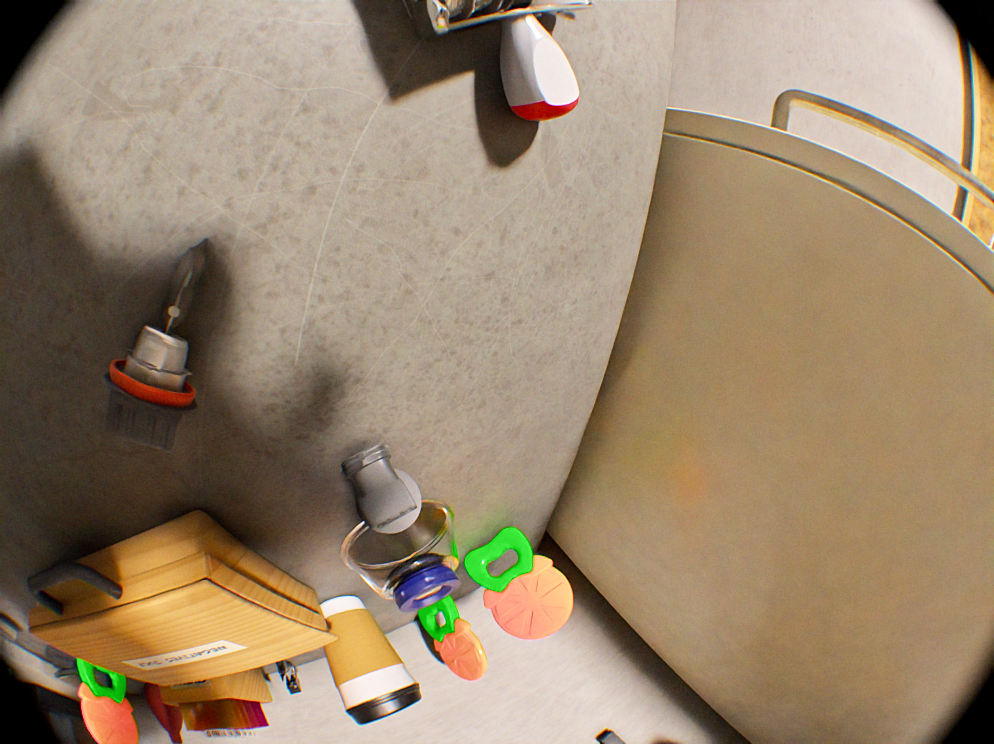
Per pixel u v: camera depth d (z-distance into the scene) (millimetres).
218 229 64
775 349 151
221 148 52
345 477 148
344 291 101
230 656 103
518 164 109
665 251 197
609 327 210
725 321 176
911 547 67
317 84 57
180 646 74
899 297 75
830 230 100
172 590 65
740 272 157
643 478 277
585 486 359
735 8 265
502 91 87
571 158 119
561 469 303
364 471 135
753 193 131
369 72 63
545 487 307
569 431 263
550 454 267
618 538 331
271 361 97
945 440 55
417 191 96
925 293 60
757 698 166
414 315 123
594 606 395
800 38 204
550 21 74
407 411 149
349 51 55
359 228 92
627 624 369
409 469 173
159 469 81
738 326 169
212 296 73
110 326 51
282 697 225
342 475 146
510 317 154
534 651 342
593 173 130
